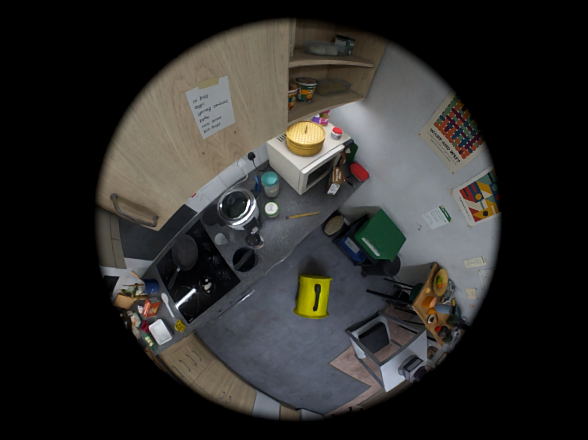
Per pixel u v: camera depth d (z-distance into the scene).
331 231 1.653
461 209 0.483
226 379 0.865
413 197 0.793
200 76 0.130
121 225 0.357
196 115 0.197
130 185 0.164
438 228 0.716
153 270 0.705
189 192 0.342
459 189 0.447
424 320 0.704
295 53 0.289
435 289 0.780
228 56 0.126
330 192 0.929
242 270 0.695
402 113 0.489
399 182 0.826
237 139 0.338
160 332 0.544
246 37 0.102
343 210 1.710
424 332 0.678
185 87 0.128
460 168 0.384
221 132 0.282
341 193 0.965
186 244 0.786
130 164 0.139
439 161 0.484
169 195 0.286
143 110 0.095
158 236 0.658
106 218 0.119
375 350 1.135
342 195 0.961
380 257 1.109
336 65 0.495
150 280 0.618
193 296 0.694
